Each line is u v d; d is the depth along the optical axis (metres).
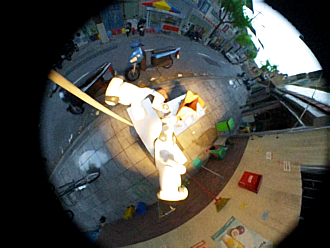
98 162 0.626
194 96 0.796
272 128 3.655
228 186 0.783
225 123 1.692
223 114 2.374
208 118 1.990
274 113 3.576
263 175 0.485
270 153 0.629
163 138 0.403
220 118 2.256
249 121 2.895
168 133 0.415
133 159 1.063
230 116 2.602
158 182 1.185
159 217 0.572
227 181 0.888
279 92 1.127
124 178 0.871
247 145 1.286
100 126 0.774
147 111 0.908
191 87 1.900
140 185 0.995
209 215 0.459
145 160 1.169
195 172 1.592
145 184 1.051
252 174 0.599
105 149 0.787
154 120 0.940
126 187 0.829
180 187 0.332
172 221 0.490
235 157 1.274
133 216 0.535
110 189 0.600
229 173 1.020
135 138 1.152
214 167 1.435
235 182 0.765
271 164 0.487
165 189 0.262
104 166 0.692
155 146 0.453
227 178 0.949
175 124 0.979
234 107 2.958
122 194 0.717
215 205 0.547
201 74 2.427
